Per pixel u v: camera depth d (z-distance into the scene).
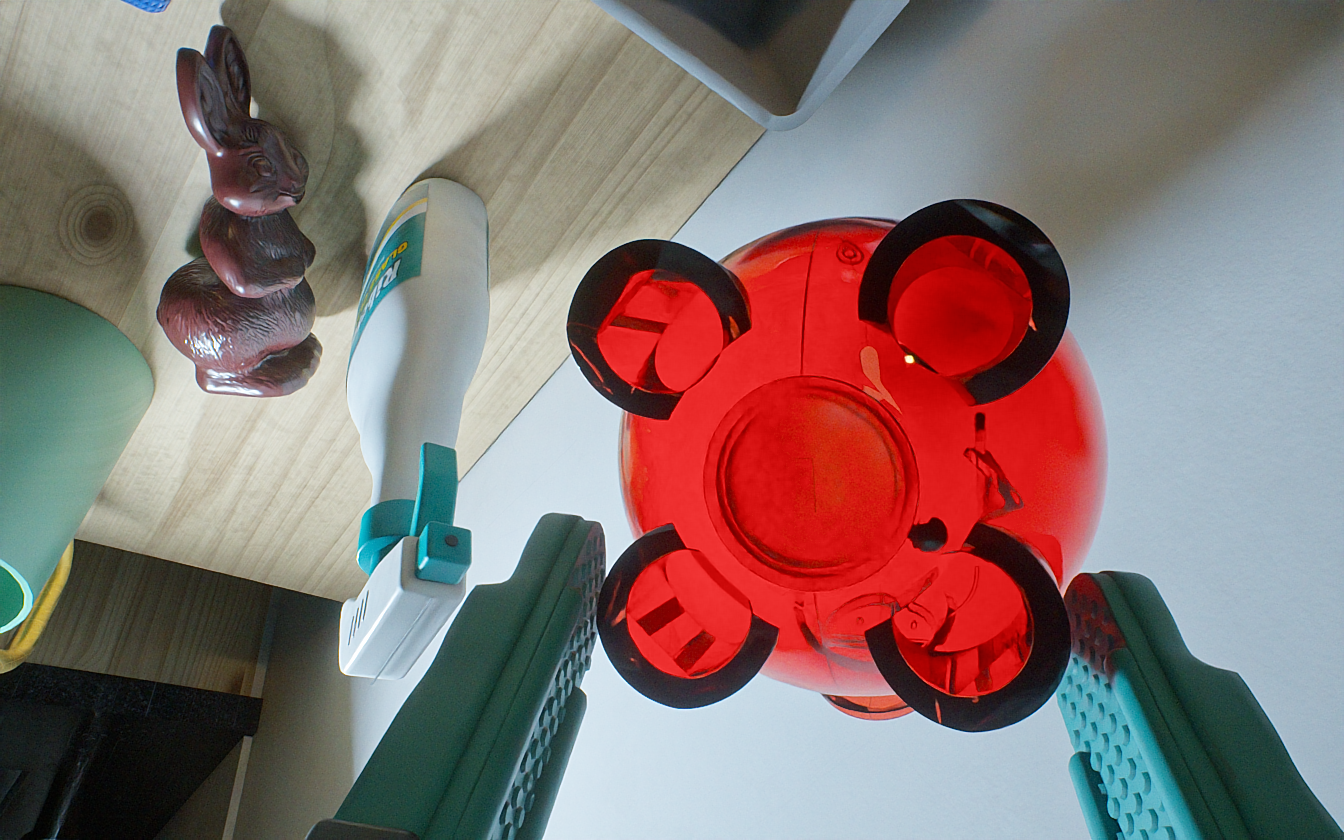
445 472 0.308
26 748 0.743
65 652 0.743
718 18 0.410
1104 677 0.128
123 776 0.810
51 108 0.393
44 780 0.787
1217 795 0.098
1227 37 0.268
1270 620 0.200
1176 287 0.250
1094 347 0.264
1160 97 0.279
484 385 0.564
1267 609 0.202
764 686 0.319
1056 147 0.306
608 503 0.456
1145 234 0.264
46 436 0.417
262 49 0.391
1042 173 0.306
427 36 0.400
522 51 0.413
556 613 0.124
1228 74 0.263
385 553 0.316
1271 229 0.234
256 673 0.842
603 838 0.357
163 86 0.394
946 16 0.385
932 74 0.378
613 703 0.387
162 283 0.467
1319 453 0.205
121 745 0.769
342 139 0.428
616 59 0.424
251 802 0.737
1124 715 0.113
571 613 0.125
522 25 0.404
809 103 0.355
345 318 0.506
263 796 0.719
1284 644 0.196
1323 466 0.204
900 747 0.264
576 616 0.127
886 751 0.267
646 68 0.430
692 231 0.498
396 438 0.351
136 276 0.461
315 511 0.622
